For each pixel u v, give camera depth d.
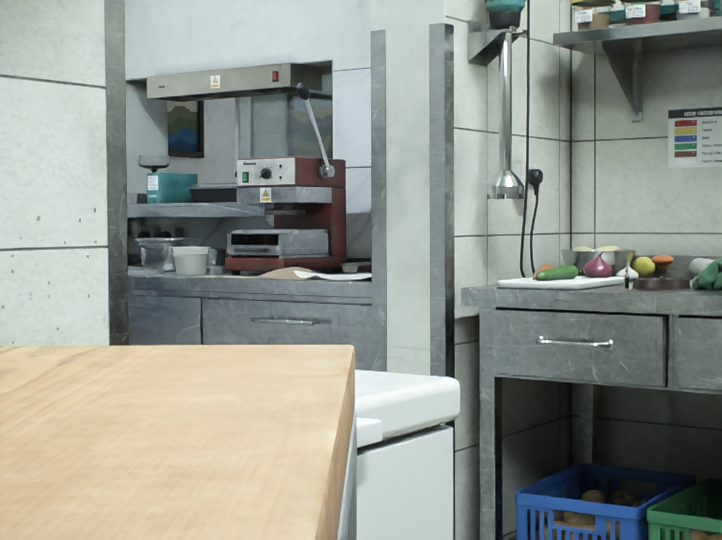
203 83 4.020
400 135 2.834
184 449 0.377
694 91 3.116
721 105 3.077
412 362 2.837
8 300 1.765
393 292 2.860
